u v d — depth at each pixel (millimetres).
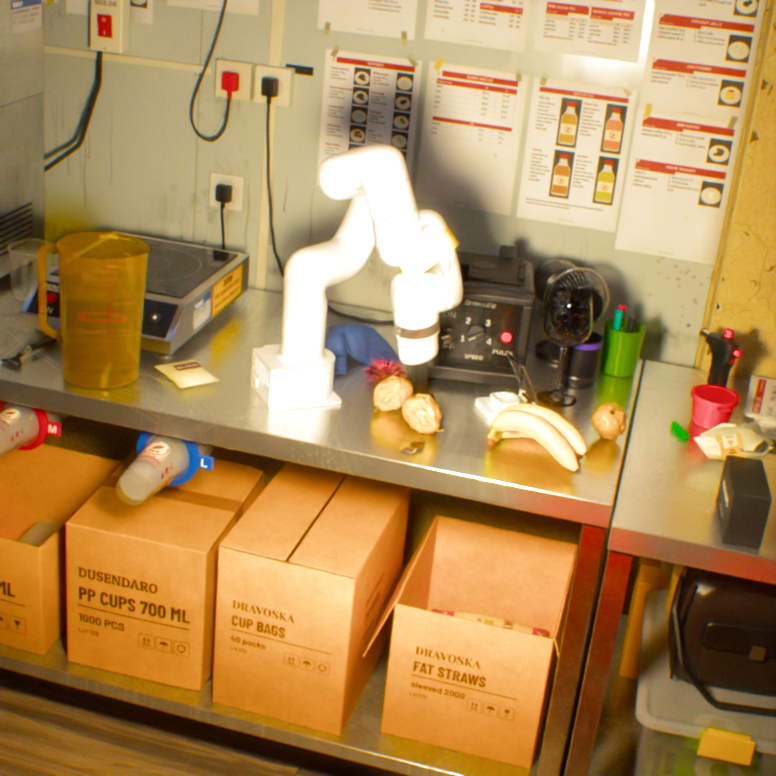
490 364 2458
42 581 2513
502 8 2618
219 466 2708
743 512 1956
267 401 2299
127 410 2258
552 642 2276
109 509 2500
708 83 2560
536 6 2598
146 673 2530
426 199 2814
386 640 2717
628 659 2668
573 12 2581
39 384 2301
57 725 2640
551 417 2164
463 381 2449
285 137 2852
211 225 2982
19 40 2619
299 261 2231
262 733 2452
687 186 2647
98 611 2497
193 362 2384
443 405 2373
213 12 2790
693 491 2138
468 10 2638
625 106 2622
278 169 2885
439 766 2378
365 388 2413
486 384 2447
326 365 2305
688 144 2616
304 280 2234
